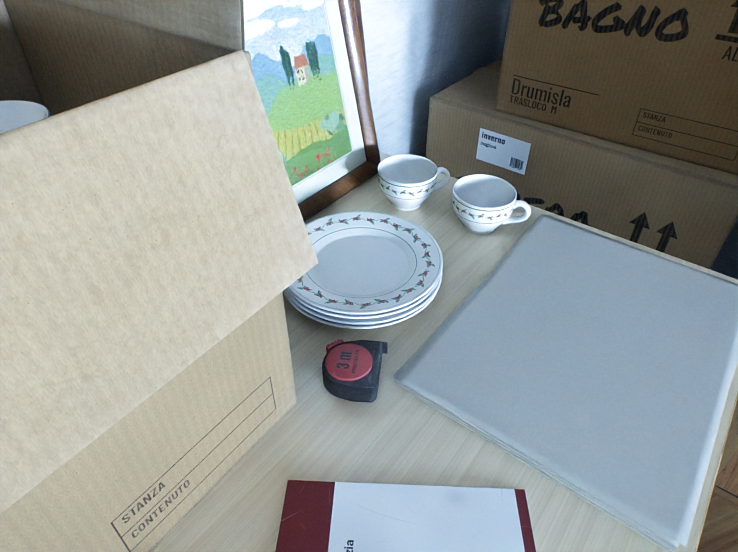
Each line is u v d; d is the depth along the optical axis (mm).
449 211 818
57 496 330
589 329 610
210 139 308
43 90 503
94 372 270
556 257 711
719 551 1045
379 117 1089
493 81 1183
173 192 294
